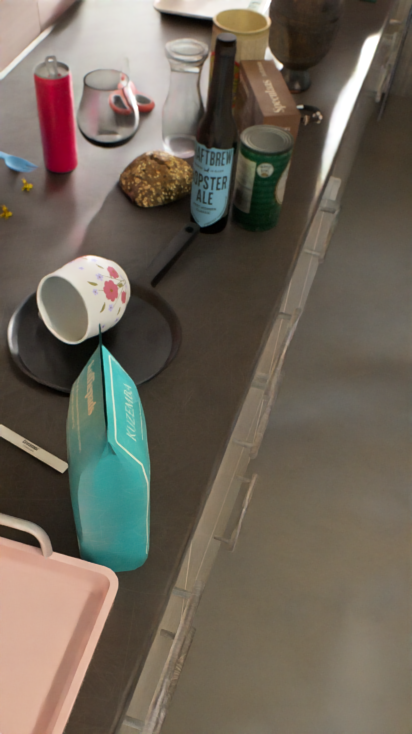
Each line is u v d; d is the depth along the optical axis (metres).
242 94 1.002
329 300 2.186
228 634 1.535
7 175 0.982
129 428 0.506
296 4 1.010
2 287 0.845
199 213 0.895
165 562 0.636
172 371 0.774
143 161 0.943
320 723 1.430
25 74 1.151
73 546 0.643
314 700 1.457
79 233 0.911
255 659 1.504
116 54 1.202
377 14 1.331
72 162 0.976
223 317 0.828
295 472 1.796
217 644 1.521
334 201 1.861
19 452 0.703
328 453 1.835
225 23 1.031
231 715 1.433
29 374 0.741
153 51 1.213
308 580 1.618
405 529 1.707
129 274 0.867
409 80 2.895
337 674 1.491
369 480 1.789
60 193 0.961
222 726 1.420
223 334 0.811
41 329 0.800
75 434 0.514
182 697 1.451
